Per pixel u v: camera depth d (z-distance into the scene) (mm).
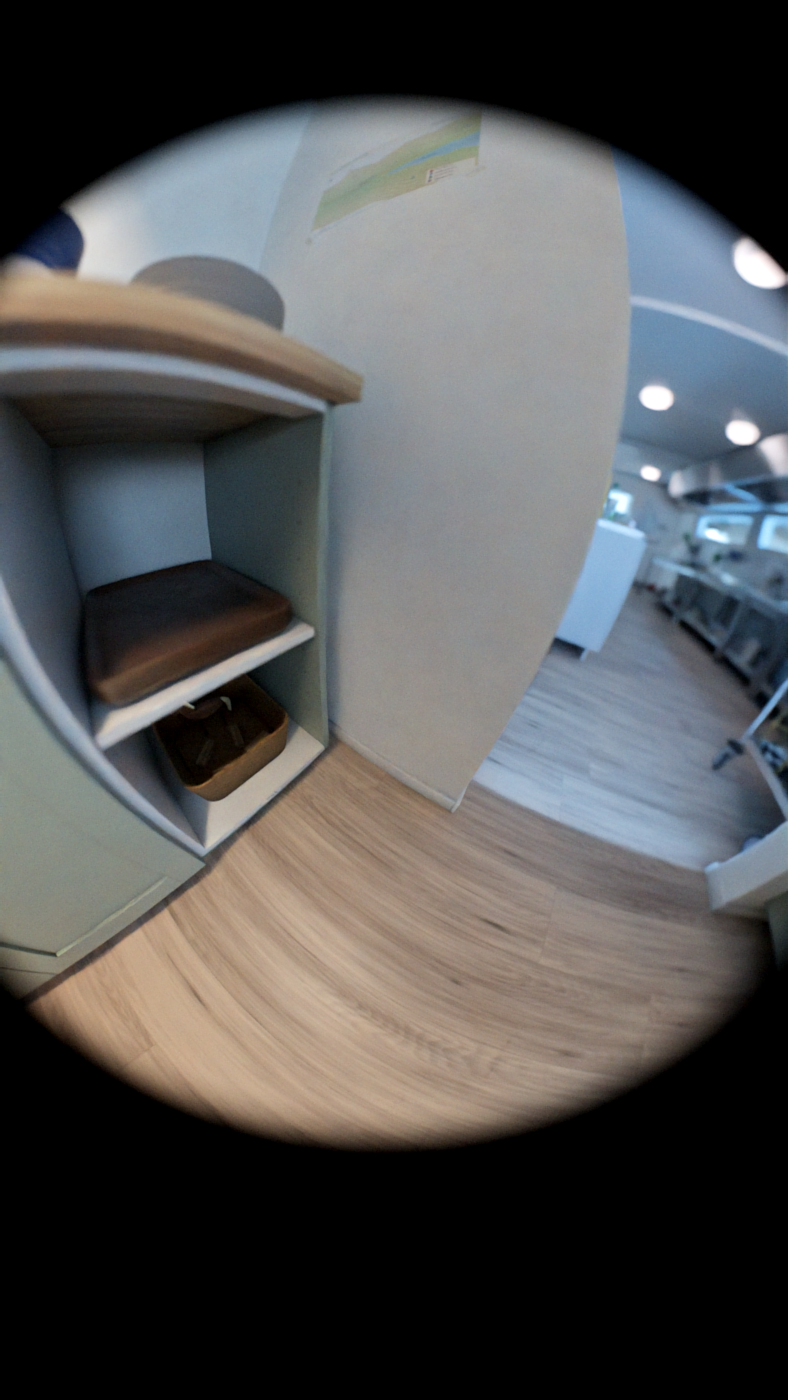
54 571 216
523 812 567
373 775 661
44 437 165
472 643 402
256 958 228
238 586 494
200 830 361
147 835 209
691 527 3363
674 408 1279
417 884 410
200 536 593
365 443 383
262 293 146
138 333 78
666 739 762
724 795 439
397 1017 162
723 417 905
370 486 409
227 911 295
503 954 259
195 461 500
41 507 179
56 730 125
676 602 2887
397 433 347
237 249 241
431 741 537
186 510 534
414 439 337
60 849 106
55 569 222
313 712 574
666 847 374
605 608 1178
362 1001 188
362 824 531
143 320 71
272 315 174
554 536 282
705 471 1723
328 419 291
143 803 220
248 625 341
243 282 123
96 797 152
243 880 362
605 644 1599
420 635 457
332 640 614
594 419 202
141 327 74
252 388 195
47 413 114
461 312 218
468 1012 162
